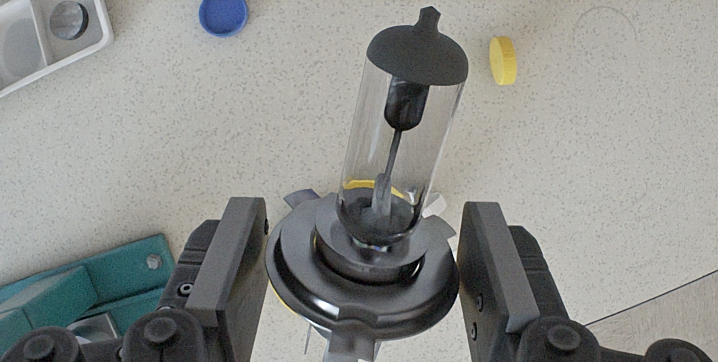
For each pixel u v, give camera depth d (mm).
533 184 455
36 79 428
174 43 430
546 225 462
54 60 426
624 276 472
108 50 429
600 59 437
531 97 442
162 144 445
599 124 447
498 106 443
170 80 435
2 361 65
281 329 475
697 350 70
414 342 479
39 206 452
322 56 434
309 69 436
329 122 444
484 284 91
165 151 446
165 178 450
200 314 81
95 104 437
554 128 447
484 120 445
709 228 465
